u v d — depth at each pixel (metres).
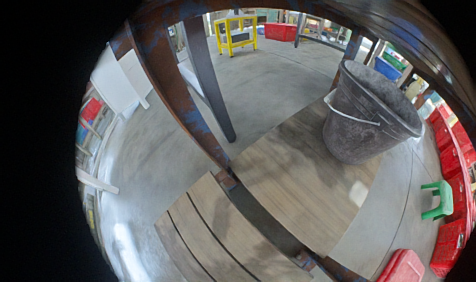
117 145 0.388
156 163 0.397
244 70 0.795
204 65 0.188
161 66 0.068
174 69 0.085
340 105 0.253
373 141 0.221
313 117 0.450
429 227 0.293
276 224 0.356
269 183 0.323
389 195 0.416
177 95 0.113
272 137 0.392
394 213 0.373
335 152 0.356
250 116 0.557
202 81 0.214
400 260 0.204
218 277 0.179
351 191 0.325
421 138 0.689
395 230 0.331
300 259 0.297
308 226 0.275
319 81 0.782
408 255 0.197
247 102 0.604
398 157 0.529
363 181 0.342
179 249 0.194
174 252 0.184
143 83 0.455
